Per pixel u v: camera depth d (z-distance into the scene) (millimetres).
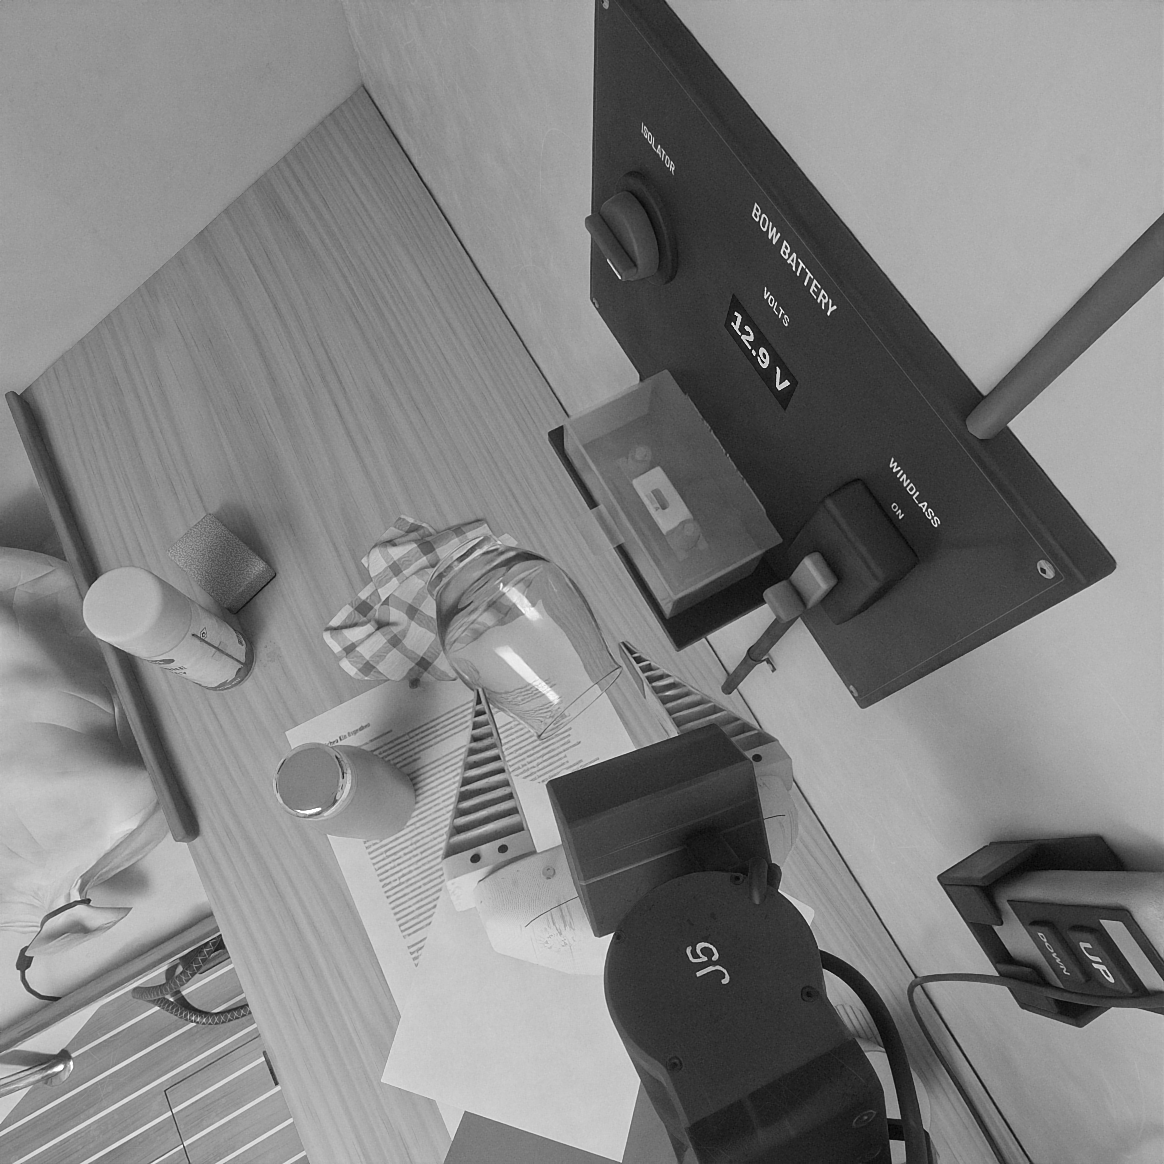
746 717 828
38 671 833
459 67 708
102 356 958
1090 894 364
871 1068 196
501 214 803
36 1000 926
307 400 941
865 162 322
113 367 954
